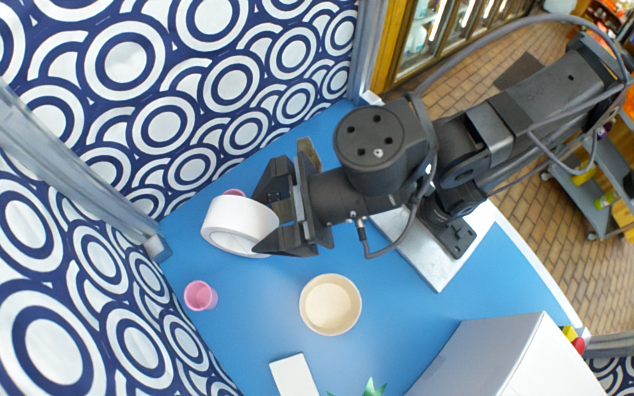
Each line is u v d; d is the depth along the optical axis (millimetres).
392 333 404
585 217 1333
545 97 183
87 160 286
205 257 465
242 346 401
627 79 105
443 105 1734
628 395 138
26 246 145
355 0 382
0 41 108
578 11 2944
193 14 248
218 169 512
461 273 440
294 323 417
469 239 442
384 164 183
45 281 149
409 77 1725
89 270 227
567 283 1151
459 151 231
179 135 381
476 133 266
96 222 308
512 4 1995
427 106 1724
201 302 429
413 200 256
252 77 392
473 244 448
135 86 269
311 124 585
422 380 348
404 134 184
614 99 139
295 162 297
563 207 1375
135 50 234
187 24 254
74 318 160
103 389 136
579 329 344
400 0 1006
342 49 473
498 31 127
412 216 260
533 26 2703
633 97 588
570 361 182
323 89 540
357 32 446
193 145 418
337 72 523
